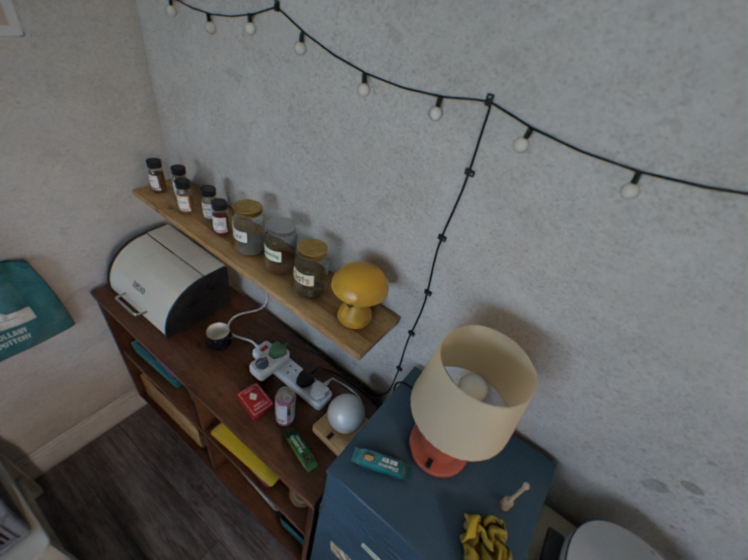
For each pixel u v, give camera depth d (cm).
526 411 85.9
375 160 78.6
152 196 116.0
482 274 76.0
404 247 84.9
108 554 136.7
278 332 128.8
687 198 51.1
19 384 127.4
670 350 61.4
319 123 82.8
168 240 129.0
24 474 135.4
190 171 124.5
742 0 40.6
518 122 59.1
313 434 104.4
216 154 111.3
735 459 63.3
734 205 48.6
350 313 88.8
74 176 109.8
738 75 43.2
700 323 57.1
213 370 113.7
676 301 57.6
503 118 60.1
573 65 51.7
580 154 56.1
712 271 53.2
